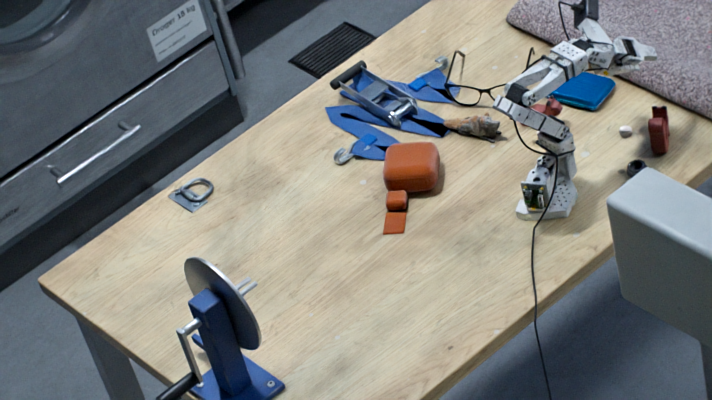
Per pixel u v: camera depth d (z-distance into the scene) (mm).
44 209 4681
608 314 4270
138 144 4792
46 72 4523
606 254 3163
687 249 2677
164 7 4674
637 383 4108
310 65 5137
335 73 3634
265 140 3531
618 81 3453
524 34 3605
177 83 4795
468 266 3187
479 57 3582
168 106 4806
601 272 4369
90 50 4581
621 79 3455
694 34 3475
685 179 3234
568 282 3126
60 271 3381
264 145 3521
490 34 3626
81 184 4725
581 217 3218
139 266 3349
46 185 4656
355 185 3391
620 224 2772
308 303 3199
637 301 2862
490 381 4196
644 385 4100
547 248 3181
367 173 3407
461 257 3206
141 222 3433
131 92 4732
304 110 3572
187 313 3240
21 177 4597
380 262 3236
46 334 4587
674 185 2757
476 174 3348
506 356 4240
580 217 3218
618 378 4129
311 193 3399
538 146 3369
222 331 2982
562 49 3150
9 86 4471
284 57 5191
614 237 2805
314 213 3359
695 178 3241
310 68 5126
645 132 3340
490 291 3135
